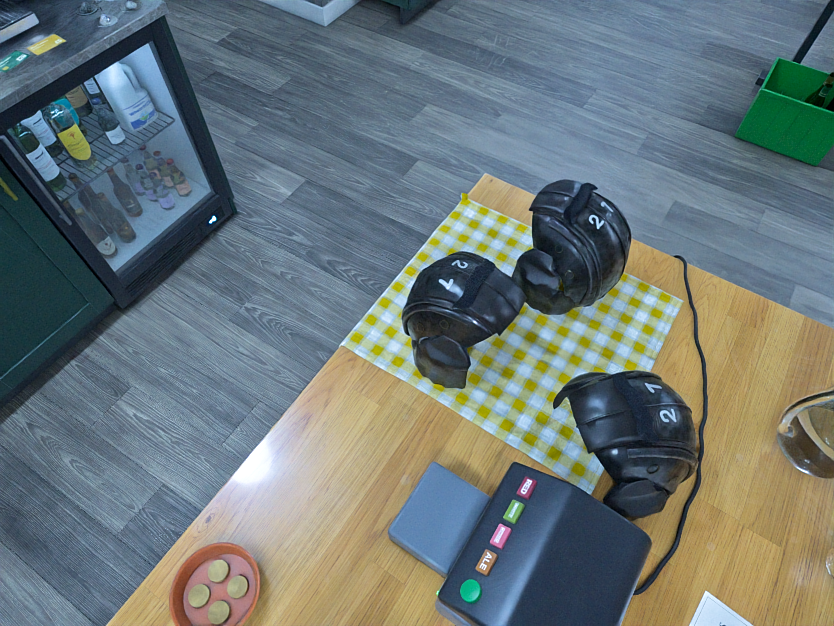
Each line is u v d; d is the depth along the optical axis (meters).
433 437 0.868
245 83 2.896
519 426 0.878
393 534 0.743
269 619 0.731
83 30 1.531
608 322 0.986
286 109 2.783
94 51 1.507
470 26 3.203
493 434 0.871
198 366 1.992
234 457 1.811
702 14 3.291
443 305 0.808
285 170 2.544
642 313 0.997
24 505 1.724
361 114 2.766
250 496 0.817
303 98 2.832
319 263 2.251
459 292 0.804
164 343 2.043
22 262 1.657
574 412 0.724
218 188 2.187
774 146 2.617
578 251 0.886
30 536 1.674
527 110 2.792
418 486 0.778
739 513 0.809
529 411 0.892
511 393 0.909
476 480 0.832
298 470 0.839
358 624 0.728
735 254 2.292
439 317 0.824
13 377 1.809
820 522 0.803
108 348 2.029
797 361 0.947
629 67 2.997
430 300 0.819
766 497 0.822
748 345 0.963
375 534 0.789
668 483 0.729
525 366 0.937
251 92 2.855
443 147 2.637
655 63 3.019
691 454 0.711
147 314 2.111
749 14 3.295
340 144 2.643
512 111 2.787
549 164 2.578
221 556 0.766
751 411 0.896
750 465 0.848
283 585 0.753
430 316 0.834
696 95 2.868
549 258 0.917
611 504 0.731
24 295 1.713
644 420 0.687
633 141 2.670
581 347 0.958
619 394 0.710
